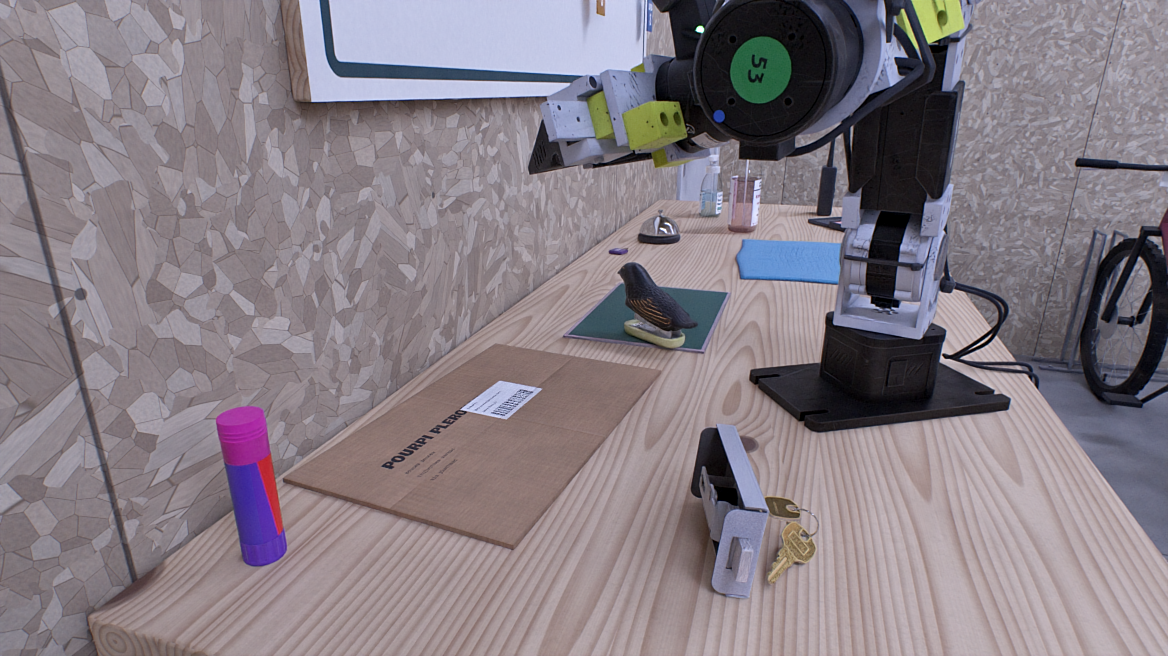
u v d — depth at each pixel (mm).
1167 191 2910
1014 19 2886
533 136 1008
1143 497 2148
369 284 654
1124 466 2324
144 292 427
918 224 584
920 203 567
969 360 770
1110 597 412
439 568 439
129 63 402
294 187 543
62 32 365
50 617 392
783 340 834
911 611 401
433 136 738
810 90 278
